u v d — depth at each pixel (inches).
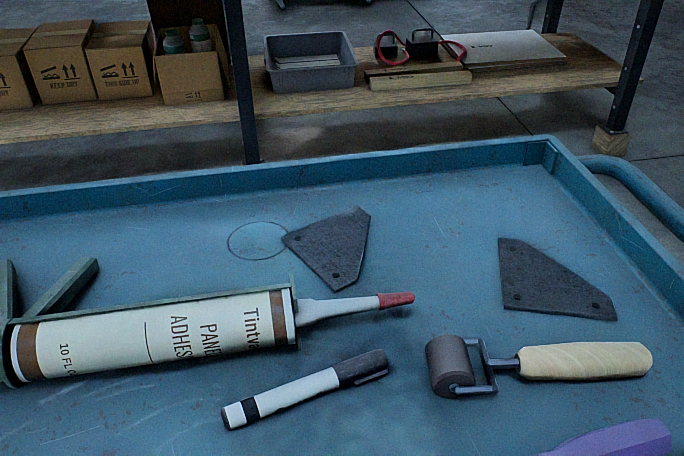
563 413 16.94
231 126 100.91
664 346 18.91
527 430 16.51
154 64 77.96
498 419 16.81
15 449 16.18
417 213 25.03
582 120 101.29
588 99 108.11
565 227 24.11
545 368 17.16
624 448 14.83
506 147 27.32
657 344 18.98
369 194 26.24
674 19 145.51
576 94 109.92
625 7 153.71
